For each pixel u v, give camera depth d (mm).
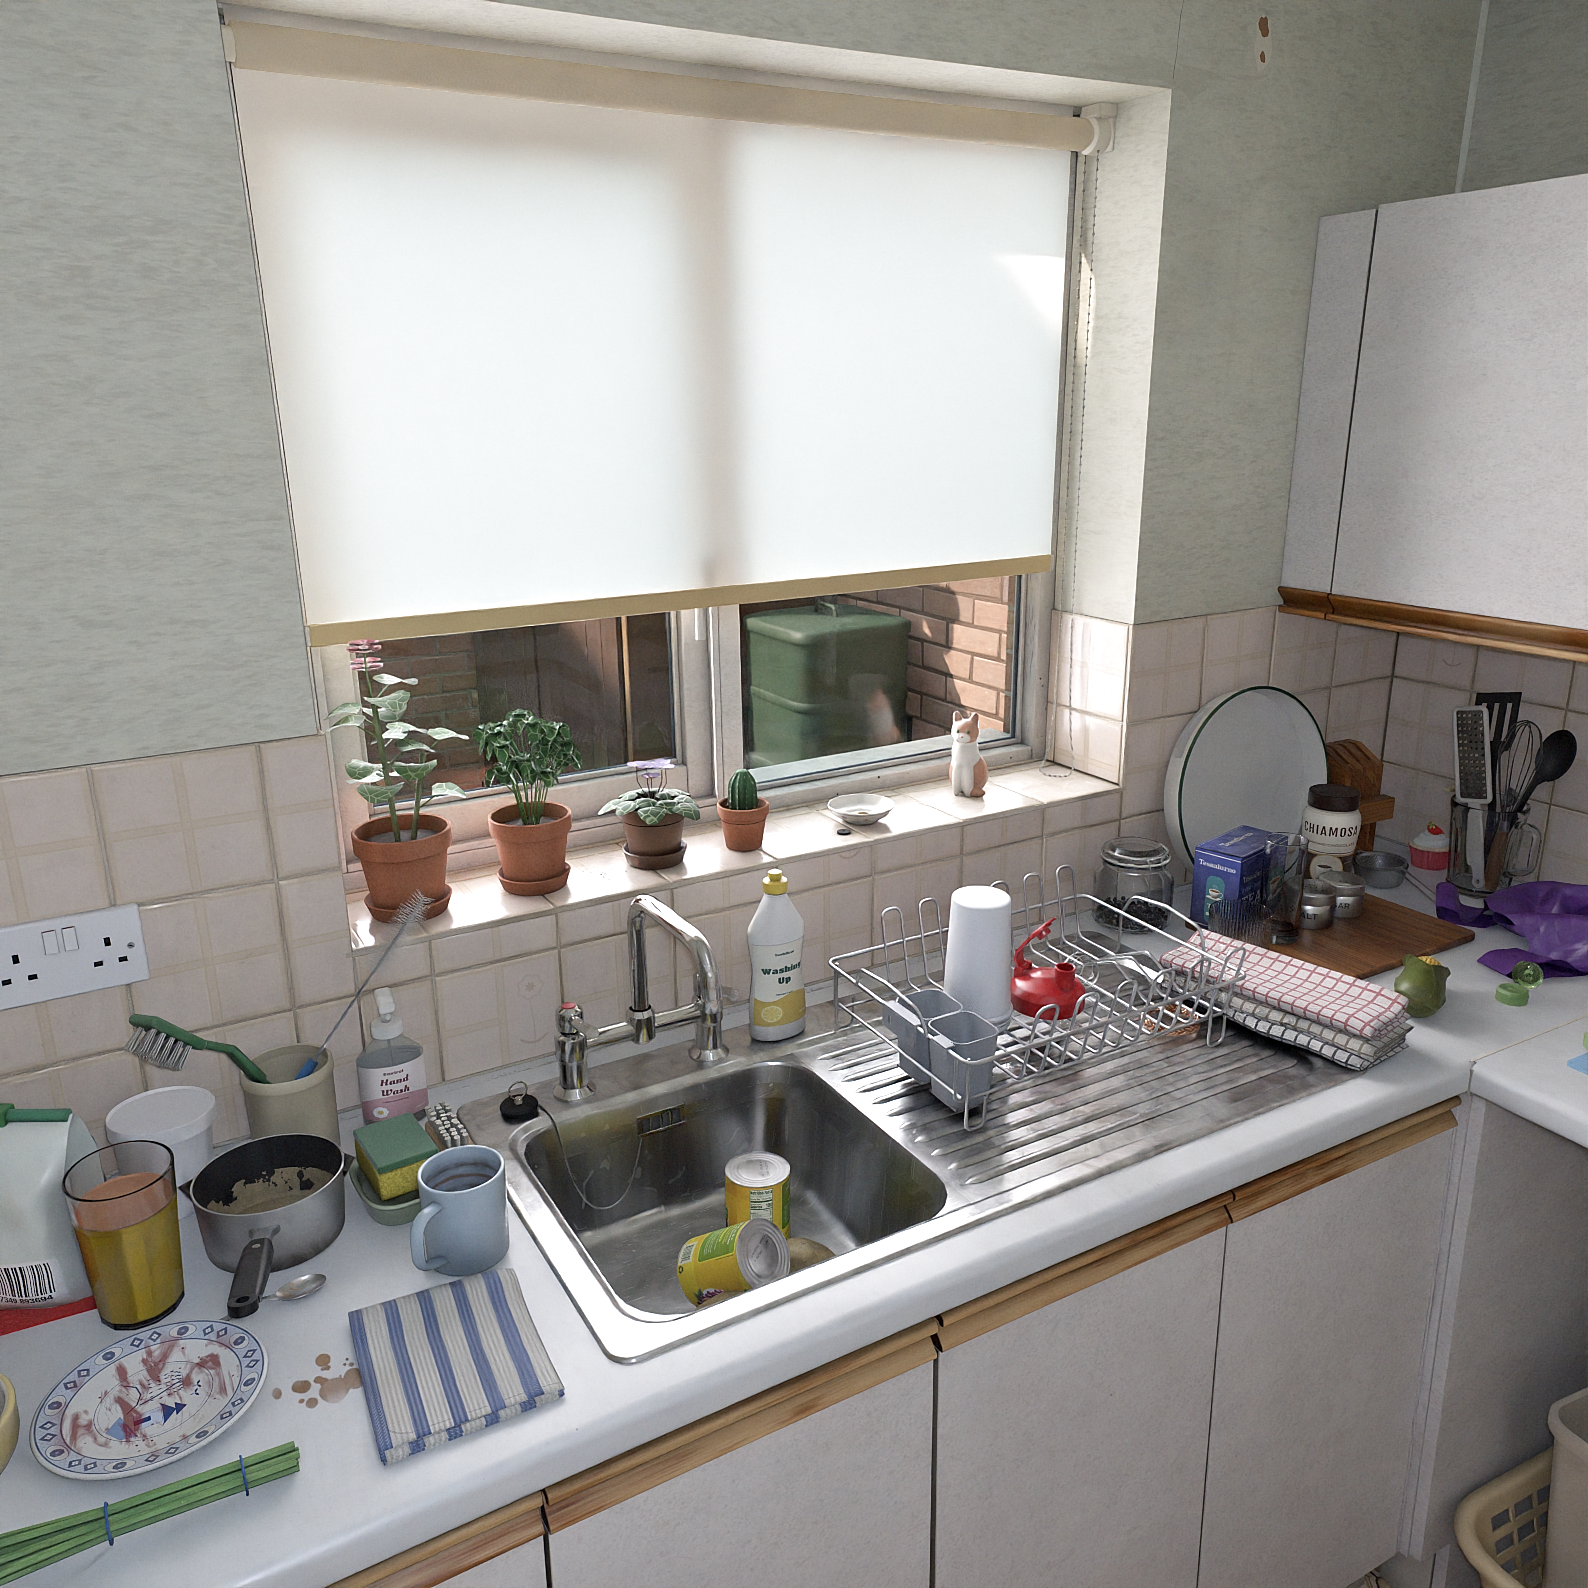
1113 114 1870
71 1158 1225
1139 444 1932
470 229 1523
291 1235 1260
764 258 1712
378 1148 1344
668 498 1728
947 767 2120
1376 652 2296
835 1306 1207
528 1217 1335
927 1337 1282
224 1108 1475
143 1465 1029
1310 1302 1600
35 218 1196
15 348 1211
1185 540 2010
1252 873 1952
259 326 1304
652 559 1738
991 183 1855
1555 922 1901
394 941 1455
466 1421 1071
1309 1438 1675
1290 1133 1475
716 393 1725
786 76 1667
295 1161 1374
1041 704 2188
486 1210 1243
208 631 1349
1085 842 2057
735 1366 1139
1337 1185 1567
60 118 1188
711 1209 1622
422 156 1479
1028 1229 1312
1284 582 2131
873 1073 1615
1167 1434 1516
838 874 1827
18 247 1195
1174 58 1775
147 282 1249
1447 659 2240
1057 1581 1477
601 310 1622
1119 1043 1581
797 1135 1654
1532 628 1791
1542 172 2000
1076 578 2092
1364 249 1923
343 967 1502
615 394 1657
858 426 1845
